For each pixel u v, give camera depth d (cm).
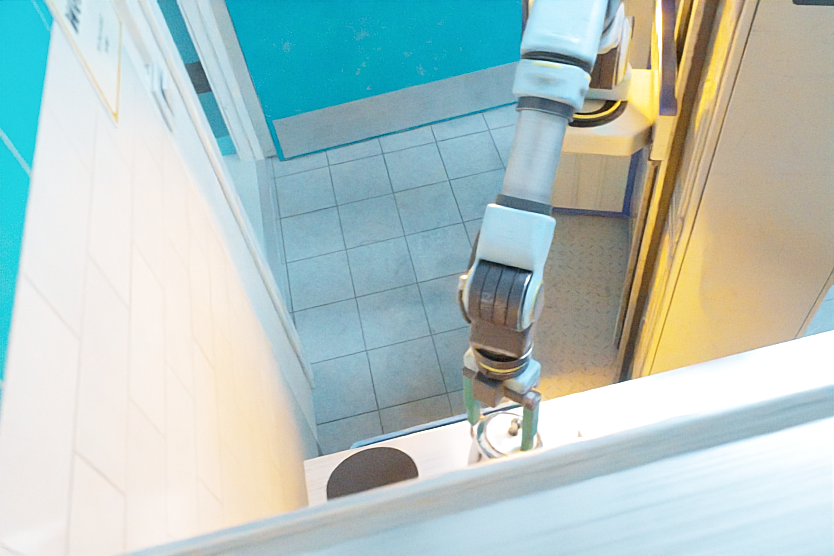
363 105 268.1
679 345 144.3
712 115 101.6
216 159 147.4
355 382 221.3
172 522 76.7
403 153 276.3
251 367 135.4
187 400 91.7
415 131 282.7
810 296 125.6
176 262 101.3
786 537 30.0
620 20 105.8
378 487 99.0
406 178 268.6
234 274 139.7
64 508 55.0
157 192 100.0
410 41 252.7
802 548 29.7
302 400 198.9
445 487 31.5
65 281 64.3
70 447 58.2
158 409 80.4
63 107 73.3
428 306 235.0
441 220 255.4
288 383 173.8
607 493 31.7
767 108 97.4
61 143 70.6
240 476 109.0
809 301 126.7
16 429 50.9
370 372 222.8
